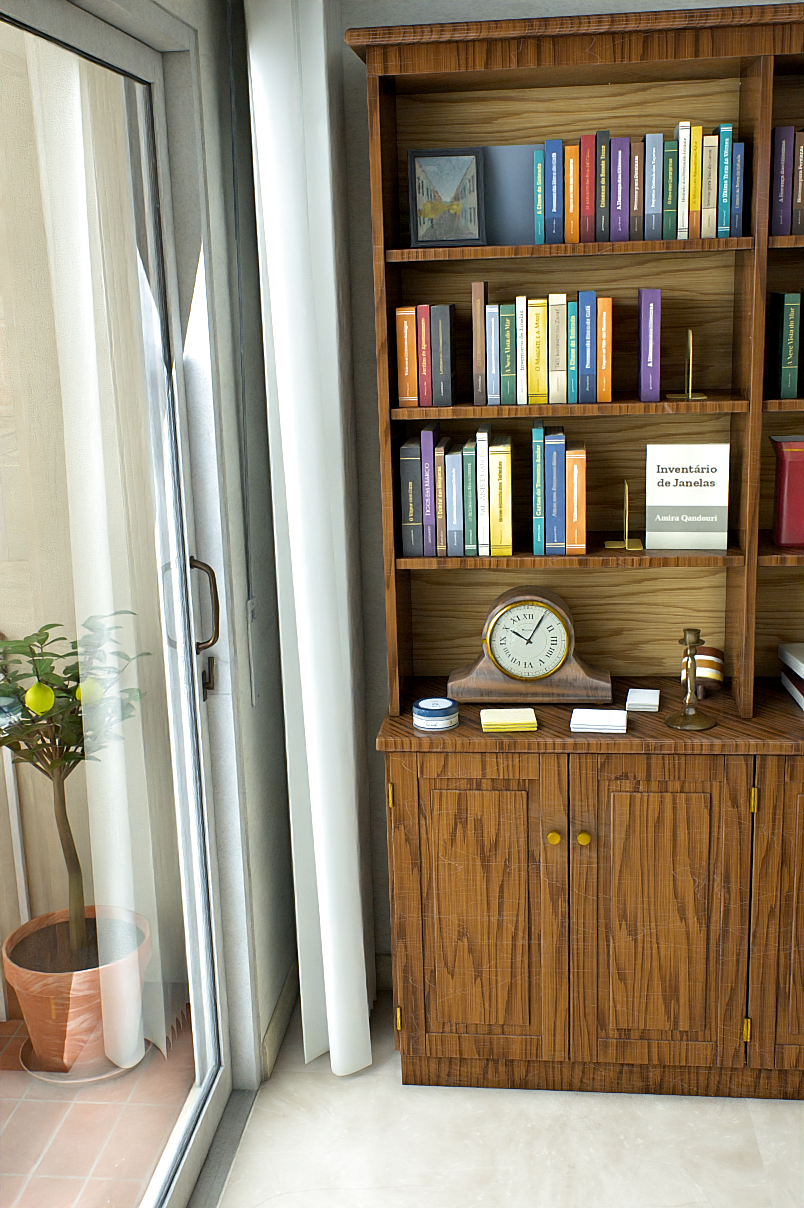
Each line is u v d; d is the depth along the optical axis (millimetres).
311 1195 2539
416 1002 2784
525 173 2672
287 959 3168
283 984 3120
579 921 2699
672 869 2650
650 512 2692
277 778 3063
